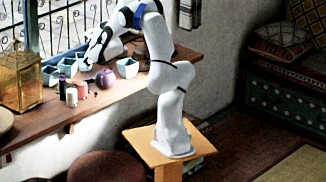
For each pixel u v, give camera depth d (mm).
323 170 4692
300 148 4918
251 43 5376
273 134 5084
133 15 3451
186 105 5027
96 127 4421
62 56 4404
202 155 3554
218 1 4915
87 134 4381
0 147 3633
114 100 4125
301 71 4940
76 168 4146
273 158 4820
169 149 3535
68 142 4281
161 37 3427
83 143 4380
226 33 5100
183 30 4738
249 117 5277
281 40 4947
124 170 4130
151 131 3730
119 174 4096
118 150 4330
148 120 4566
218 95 5274
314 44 5149
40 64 3927
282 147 4939
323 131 4948
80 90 4042
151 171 4413
